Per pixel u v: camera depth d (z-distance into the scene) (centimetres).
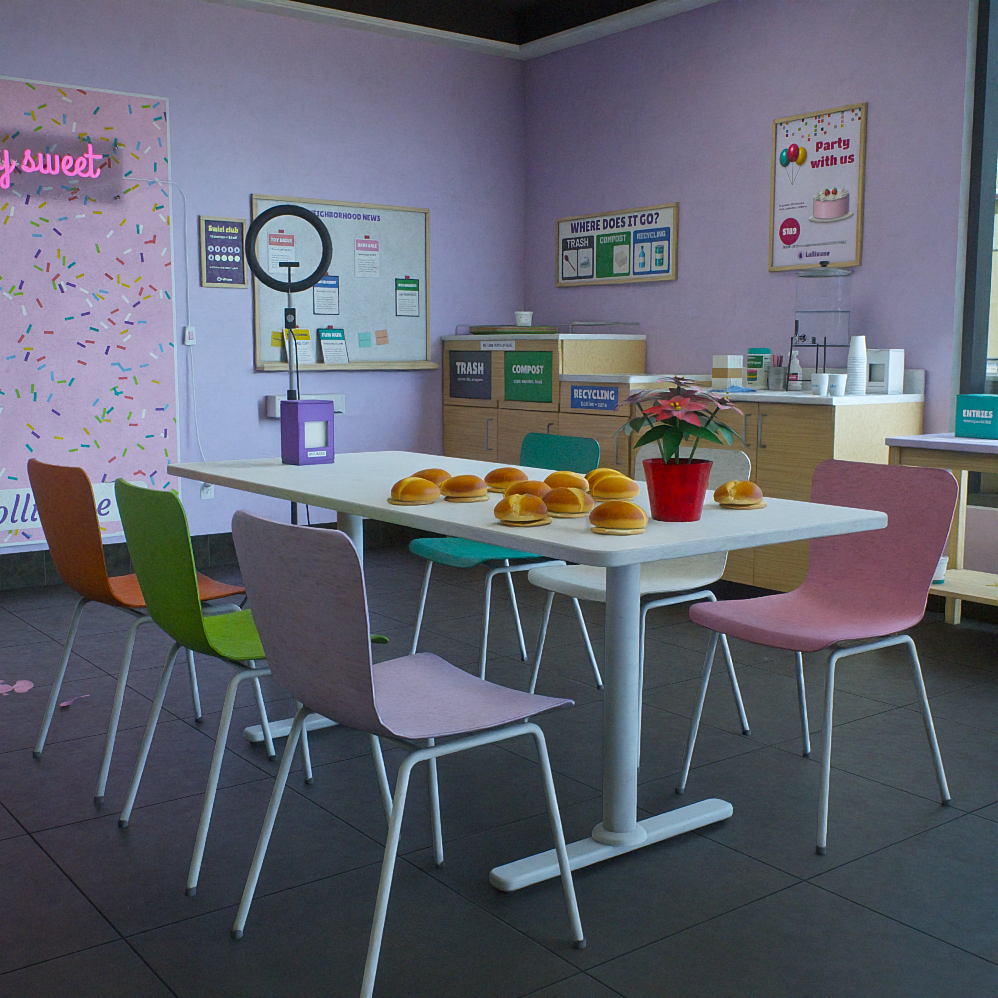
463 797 290.4
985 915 230.1
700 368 593.9
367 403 644.6
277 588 200.1
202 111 573.2
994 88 474.2
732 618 280.5
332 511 638.3
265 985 204.4
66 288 541.1
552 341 591.8
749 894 238.9
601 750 324.7
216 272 584.2
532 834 268.3
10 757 318.4
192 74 568.5
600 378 563.9
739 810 282.5
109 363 556.3
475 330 655.4
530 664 413.3
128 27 548.3
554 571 336.4
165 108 560.1
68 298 542.1
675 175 597.7
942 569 439.4
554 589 325.2
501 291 690.9
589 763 314.4
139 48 552.2
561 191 667.6
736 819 277.0
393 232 642.0
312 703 203.0
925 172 487.1
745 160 561.3
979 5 470.1
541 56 672.7
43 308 535.9
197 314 581.9
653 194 610.9
